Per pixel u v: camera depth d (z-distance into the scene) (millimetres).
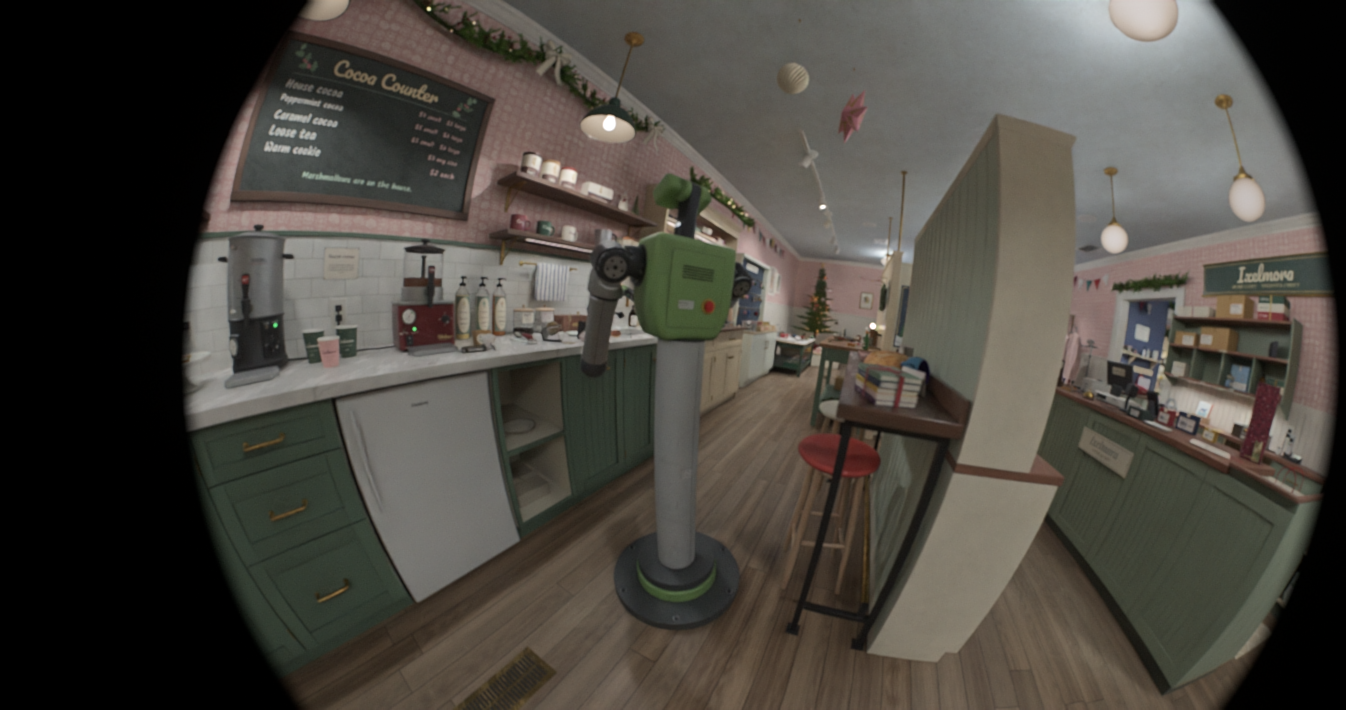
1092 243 2366
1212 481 353
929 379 953
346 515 341
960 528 643
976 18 673
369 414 457
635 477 1800
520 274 1365
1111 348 2489
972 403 614
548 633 682
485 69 753
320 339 362
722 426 2848
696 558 1078
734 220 3878
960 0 614
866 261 7175
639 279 797
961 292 793
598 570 1035
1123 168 1058
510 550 971
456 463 750
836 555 1331
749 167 2908
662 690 606
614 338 1559
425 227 815
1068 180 444
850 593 1089
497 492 915
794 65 977
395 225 679
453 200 896
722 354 3200
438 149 735
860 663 751
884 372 743
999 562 612
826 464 985
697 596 971
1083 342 3110
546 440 1150
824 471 976
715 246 856
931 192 2714
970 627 652
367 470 421
